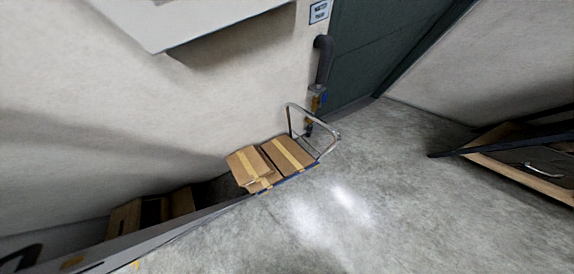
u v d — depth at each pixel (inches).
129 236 11.22
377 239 29.83
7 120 10.06
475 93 34.77
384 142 43.35
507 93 30.83
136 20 6.48
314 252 30.85
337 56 24.44
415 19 25.35
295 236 33.47
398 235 29.47
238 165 29.68
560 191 23.37
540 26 23.22
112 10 5.93
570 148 25.18
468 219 28.58
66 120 11.81
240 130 27.34
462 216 29.05
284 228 35.03
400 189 34.58
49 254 24.63
